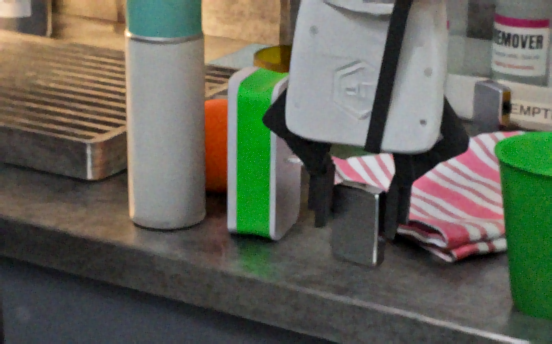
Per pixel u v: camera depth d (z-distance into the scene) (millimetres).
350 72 852
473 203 1017
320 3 841
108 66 1315
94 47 1376
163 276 950
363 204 911
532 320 848
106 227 991
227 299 926
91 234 978
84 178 1084
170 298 984
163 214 979
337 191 922
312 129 875
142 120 960
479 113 1184
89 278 1020
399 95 850
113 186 1077
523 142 868
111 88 1239
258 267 922
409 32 832
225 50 1514
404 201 903
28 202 1040
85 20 1650
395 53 831
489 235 936
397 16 818
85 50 1375
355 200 914
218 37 1573
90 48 1379
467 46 1389
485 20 1396
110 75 1284
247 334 957
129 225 995
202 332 978
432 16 829
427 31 831
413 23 830
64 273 1031
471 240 931
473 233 930
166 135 960
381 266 927
